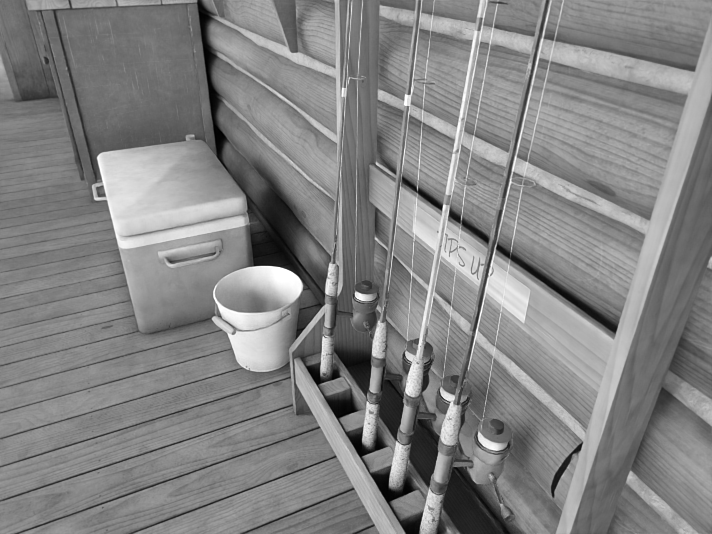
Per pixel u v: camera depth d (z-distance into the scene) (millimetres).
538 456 854
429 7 895
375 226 1195
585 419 751
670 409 649
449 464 823
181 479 1187
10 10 3510
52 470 1205
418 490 966
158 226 1471
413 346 978
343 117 957
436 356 1077
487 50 807
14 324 1648
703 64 414
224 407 1365
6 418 1332
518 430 892
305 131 1535
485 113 785
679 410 642
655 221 480
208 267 1590
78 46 2099
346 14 946
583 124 642
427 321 821
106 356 1526
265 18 1567
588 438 617
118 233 1446
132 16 2129
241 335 1397
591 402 726
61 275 1880
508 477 982
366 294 1125
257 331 1378
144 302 1555
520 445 890
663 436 644
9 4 3494
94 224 2204
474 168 872
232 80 2117
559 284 740
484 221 847
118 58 2174
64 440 1276
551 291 715
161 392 1409
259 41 1762
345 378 1205
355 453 1027
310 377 1200
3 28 3537
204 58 2472
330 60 1269
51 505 1132
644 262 499
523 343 830
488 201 832
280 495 1154
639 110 591
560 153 680
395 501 947
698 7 491
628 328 532
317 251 1682
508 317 856
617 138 603
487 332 920
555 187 749
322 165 1416
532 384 893
